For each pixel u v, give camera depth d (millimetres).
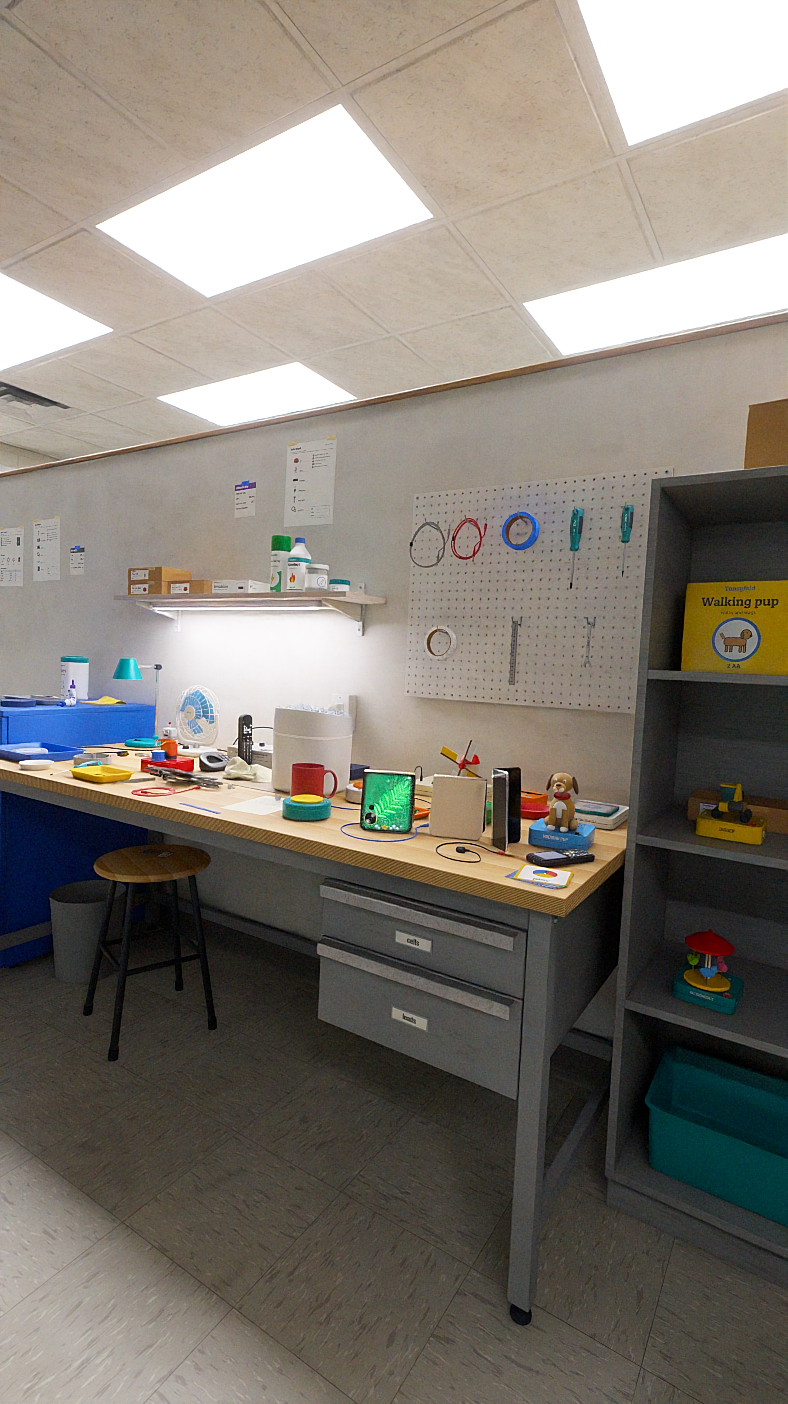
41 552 3129
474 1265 1269
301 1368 1074
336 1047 1950
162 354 3592
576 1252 1308
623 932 1361
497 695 1901
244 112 1973
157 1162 1485
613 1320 1177
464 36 1710
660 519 1320
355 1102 1713
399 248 2573
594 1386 1069
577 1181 1487
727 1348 1140
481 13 1652
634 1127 1522
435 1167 1507
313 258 2680
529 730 1878
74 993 2187
